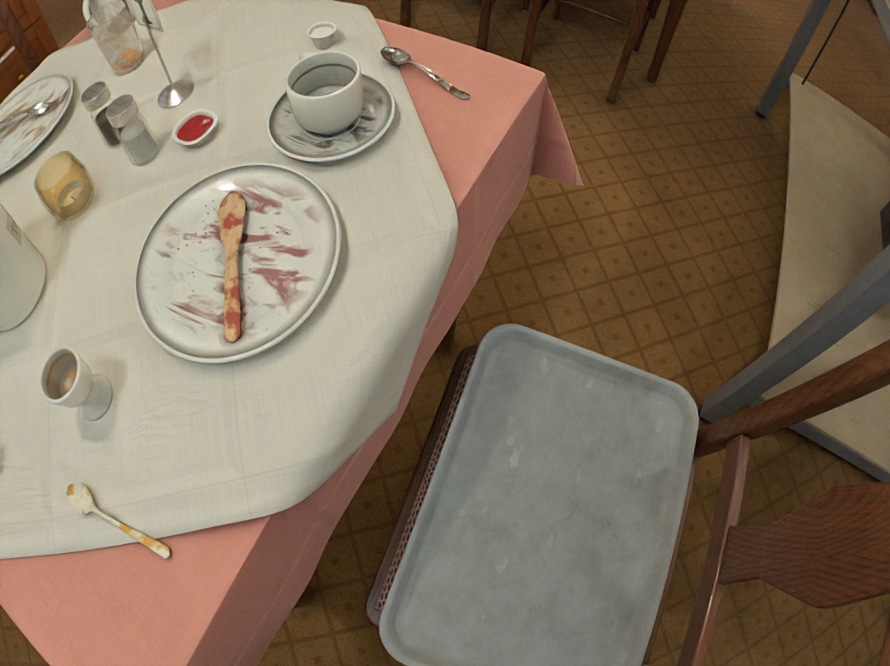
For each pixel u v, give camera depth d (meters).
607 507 0.631
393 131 0.530
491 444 0.661
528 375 0.703
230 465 0.373
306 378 0.404
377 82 0.541
